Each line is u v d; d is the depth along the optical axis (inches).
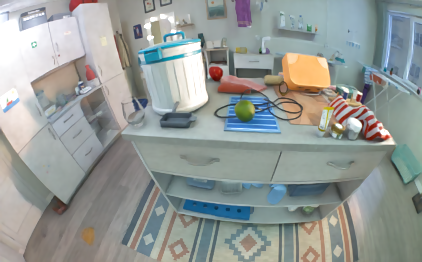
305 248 27.12
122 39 88.38
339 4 44.35
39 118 32.33
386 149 11.17
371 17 35.53
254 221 34.91
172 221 41.40
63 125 44.46
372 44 47.95
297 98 23.68
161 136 19.31
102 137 78.98
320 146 14.56
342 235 25.03
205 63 87.99
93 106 75.90
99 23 52.19
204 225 39.67
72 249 27.69
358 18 42.89
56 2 29.92
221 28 80.87
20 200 25.10
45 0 22.28
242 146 17.24
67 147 46.62
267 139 16.40
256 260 28.48
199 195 32.26
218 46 82.07
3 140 20.50
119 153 71.22
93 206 45.11
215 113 21.91
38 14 20.97
